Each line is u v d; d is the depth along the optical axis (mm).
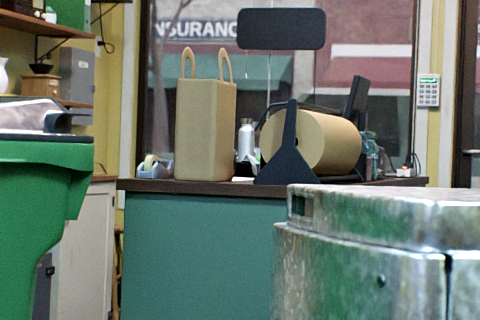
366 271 2033
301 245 2308
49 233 2899
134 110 6423
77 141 2891
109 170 6438
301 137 3197
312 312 2236
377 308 1999
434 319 1919
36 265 2978
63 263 5019
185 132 3240
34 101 2884
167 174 3398
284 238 2434
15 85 5349
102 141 6370
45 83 5227
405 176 5033
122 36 6416
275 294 2506
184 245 3243
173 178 3468
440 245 1937
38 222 2865
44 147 2801
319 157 3182
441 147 5893
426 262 1917
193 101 3234
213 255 3218
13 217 2798
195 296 3234
